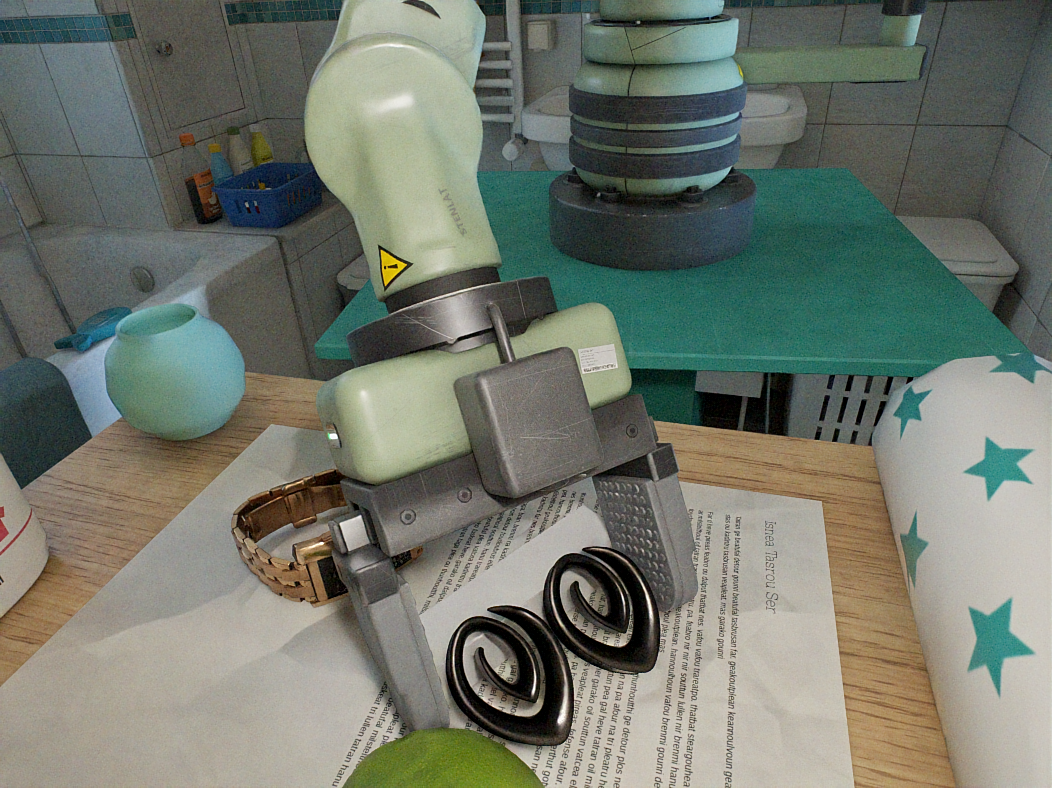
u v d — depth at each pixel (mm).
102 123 1659
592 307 224
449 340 198
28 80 1652
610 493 259
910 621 263
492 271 221
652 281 531
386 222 208
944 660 217
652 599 247
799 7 1561
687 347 439
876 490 327
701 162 525
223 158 1813
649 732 229
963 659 206
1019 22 1468
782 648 255
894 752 221
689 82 497
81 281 1793
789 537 302
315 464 362
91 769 227
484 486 201
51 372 1125
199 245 1658
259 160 1950
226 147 1919
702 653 254
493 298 199
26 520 294
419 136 206
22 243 1727
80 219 1837
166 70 1687
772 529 307
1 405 1051
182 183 1779
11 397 1065
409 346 198
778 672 246
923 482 262
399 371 195
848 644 256
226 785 220
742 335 450
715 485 335
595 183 561
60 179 1784
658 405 661
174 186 1755
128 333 1274
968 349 422
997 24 1480
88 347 1200
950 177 1656
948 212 1697
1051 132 1343
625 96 506
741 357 427
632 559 260
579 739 228
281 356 1756
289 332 1777
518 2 1655
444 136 211
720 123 523
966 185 1656
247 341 1621
